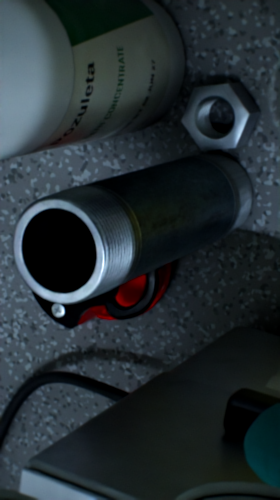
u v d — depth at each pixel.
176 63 0.526
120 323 0.581
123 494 0.354
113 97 0.475
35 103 0.424
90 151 0.571
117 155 0.564
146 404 0.425
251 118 0.518
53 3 0.443
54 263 0.432
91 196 0.414
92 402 0.597
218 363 0.478
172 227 0.450
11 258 0.604
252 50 0.523
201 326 0.561
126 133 0.535
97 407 0.597
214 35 0.530
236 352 0.495
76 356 0.597
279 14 0.514
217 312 0.555
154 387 0.443
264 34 0.519
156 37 0.509
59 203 0.406
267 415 0.259
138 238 0.422
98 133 0.493
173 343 0.569
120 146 0.562
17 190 0.594
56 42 0.428
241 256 0.544
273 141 0.527
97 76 0.456
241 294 0.548
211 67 0.533
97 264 0.404
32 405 0.615
